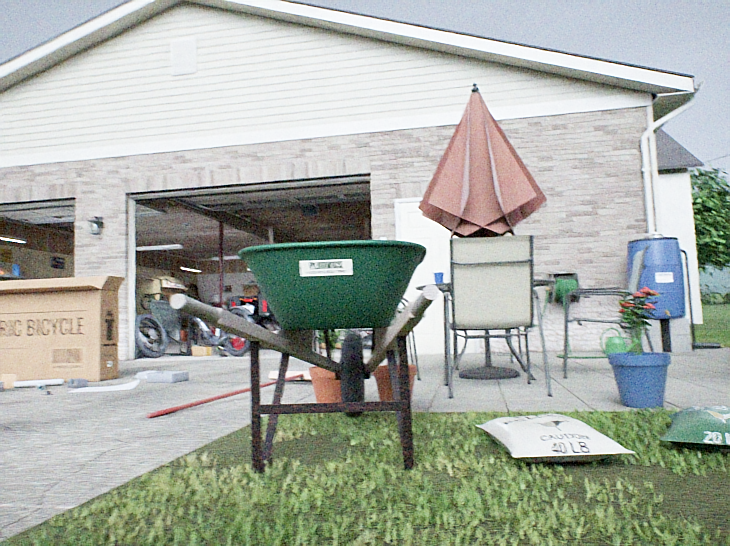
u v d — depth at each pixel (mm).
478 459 1824
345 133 7810
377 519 1308
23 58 8564
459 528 1235
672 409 2646
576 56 7034
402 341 1717
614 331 6968
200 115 8270
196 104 8291
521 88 7422
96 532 1236
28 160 8731
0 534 1293
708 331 11538
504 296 3382
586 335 7025
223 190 8256
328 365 2532
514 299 3383
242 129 8122
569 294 4108
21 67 8609
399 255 1800
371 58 7851
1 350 5221
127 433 2496
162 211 10869
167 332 9615
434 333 7388
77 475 1798
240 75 8200
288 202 10518
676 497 1392
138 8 8283
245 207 10752
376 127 7735
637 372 2694
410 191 7587
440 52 7671
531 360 5834
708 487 1461
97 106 8603
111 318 5400
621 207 7072
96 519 1313
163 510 1349
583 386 3595
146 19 8571
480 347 7253
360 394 2563
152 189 8308
